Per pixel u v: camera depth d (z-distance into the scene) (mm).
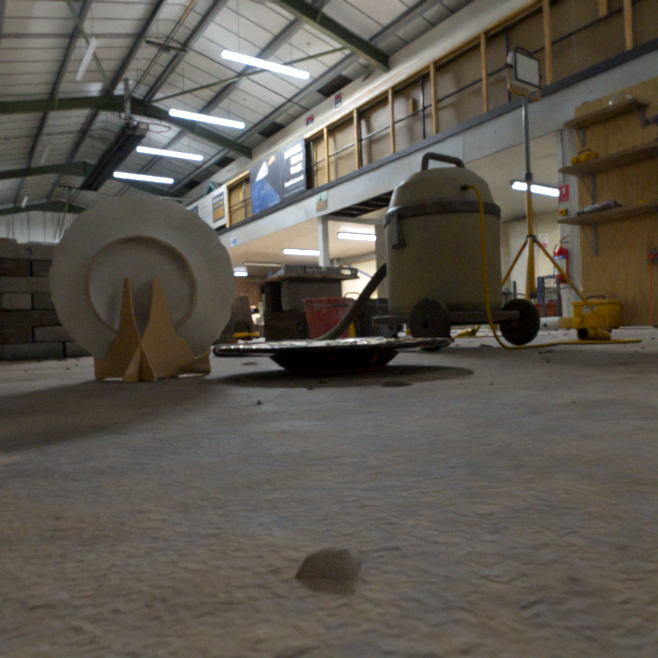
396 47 10617
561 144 6071
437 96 7762
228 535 183
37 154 17314
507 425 363
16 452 333
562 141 6078
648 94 4155
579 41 5968
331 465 273
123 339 879
